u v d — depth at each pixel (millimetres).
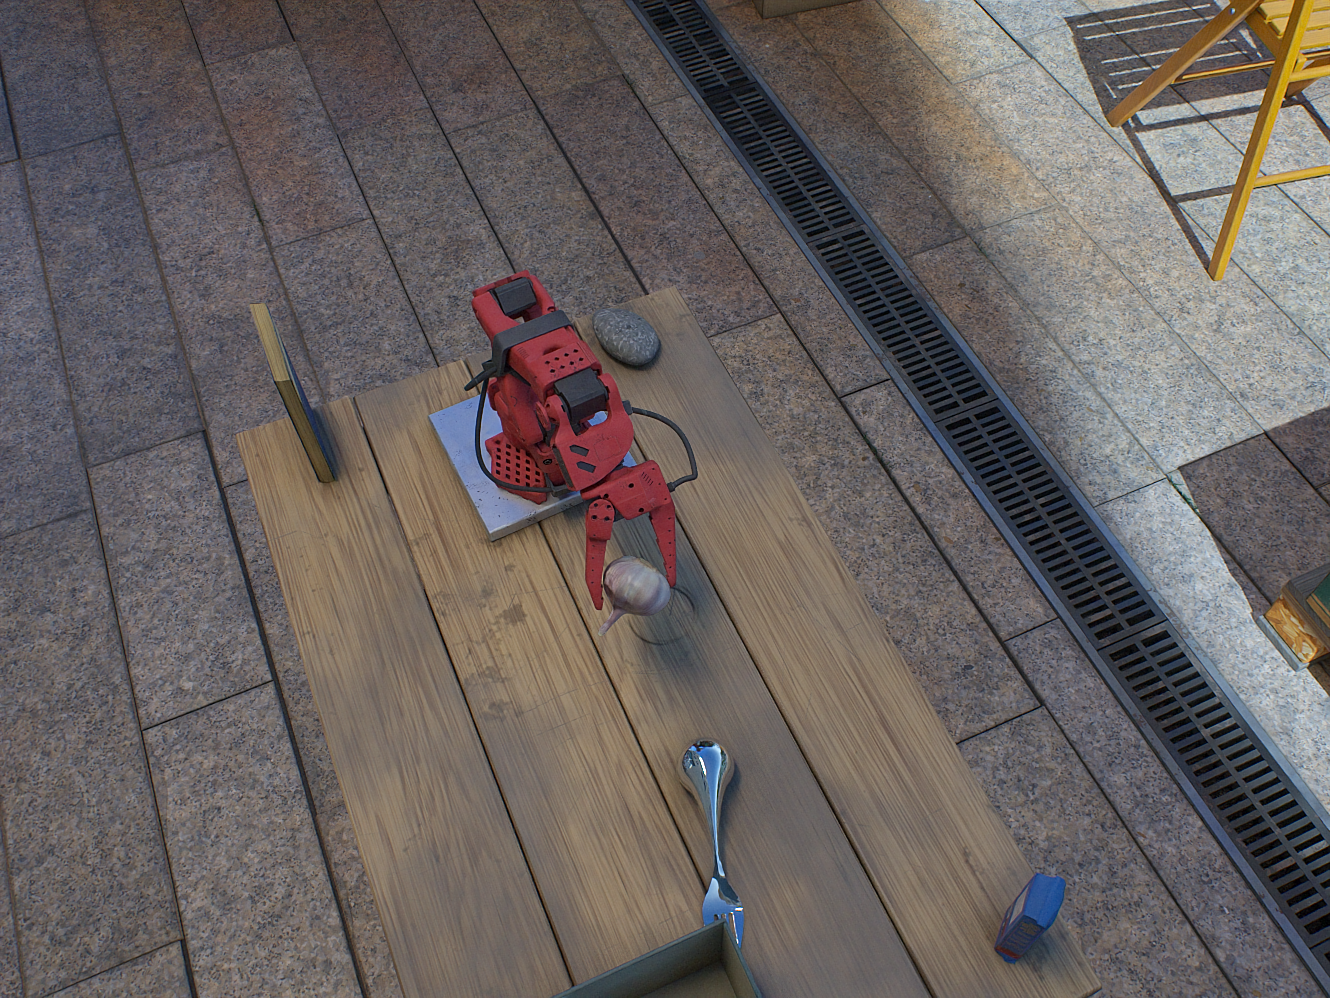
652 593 940
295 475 1207
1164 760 1813
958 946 943
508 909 966
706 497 1181
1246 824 1852
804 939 948
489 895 972
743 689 1067
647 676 1076
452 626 1109
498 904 968
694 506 1176
